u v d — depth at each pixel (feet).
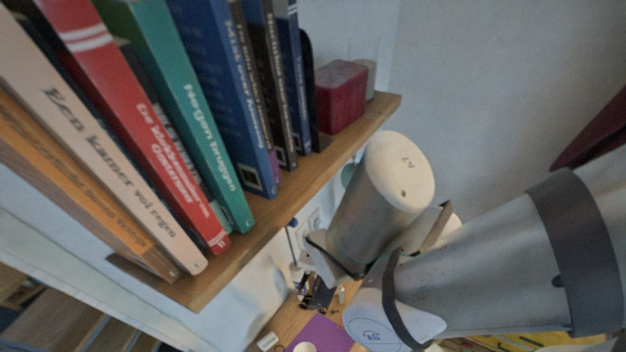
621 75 2.037
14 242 0.848
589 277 0.341
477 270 0.468
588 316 0.372
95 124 0.604
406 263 0.648
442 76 2.519
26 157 0.574
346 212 0.873
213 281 1.037
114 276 1.182
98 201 0.712
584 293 0.353
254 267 2.106
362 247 0.957
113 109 0.620
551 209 0.368
